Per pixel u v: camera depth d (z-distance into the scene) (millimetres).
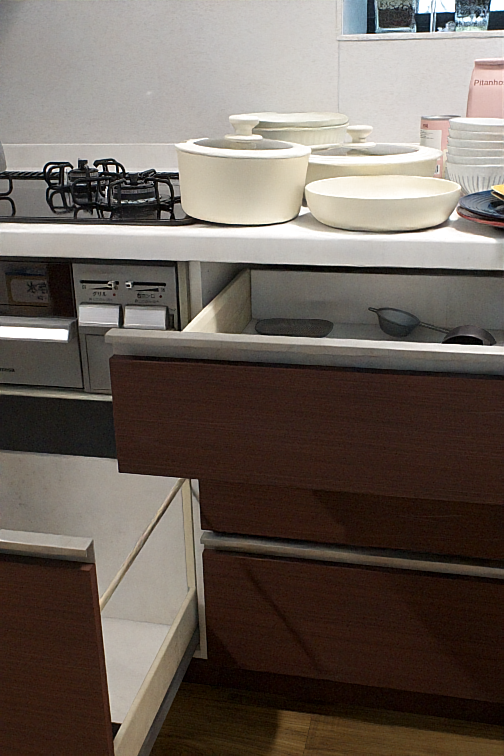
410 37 1664
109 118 1851
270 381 940
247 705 1541
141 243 1235
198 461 994
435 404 907
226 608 1438
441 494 941
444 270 1795
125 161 1866
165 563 1475
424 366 911
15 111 1891
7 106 1892
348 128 1439
